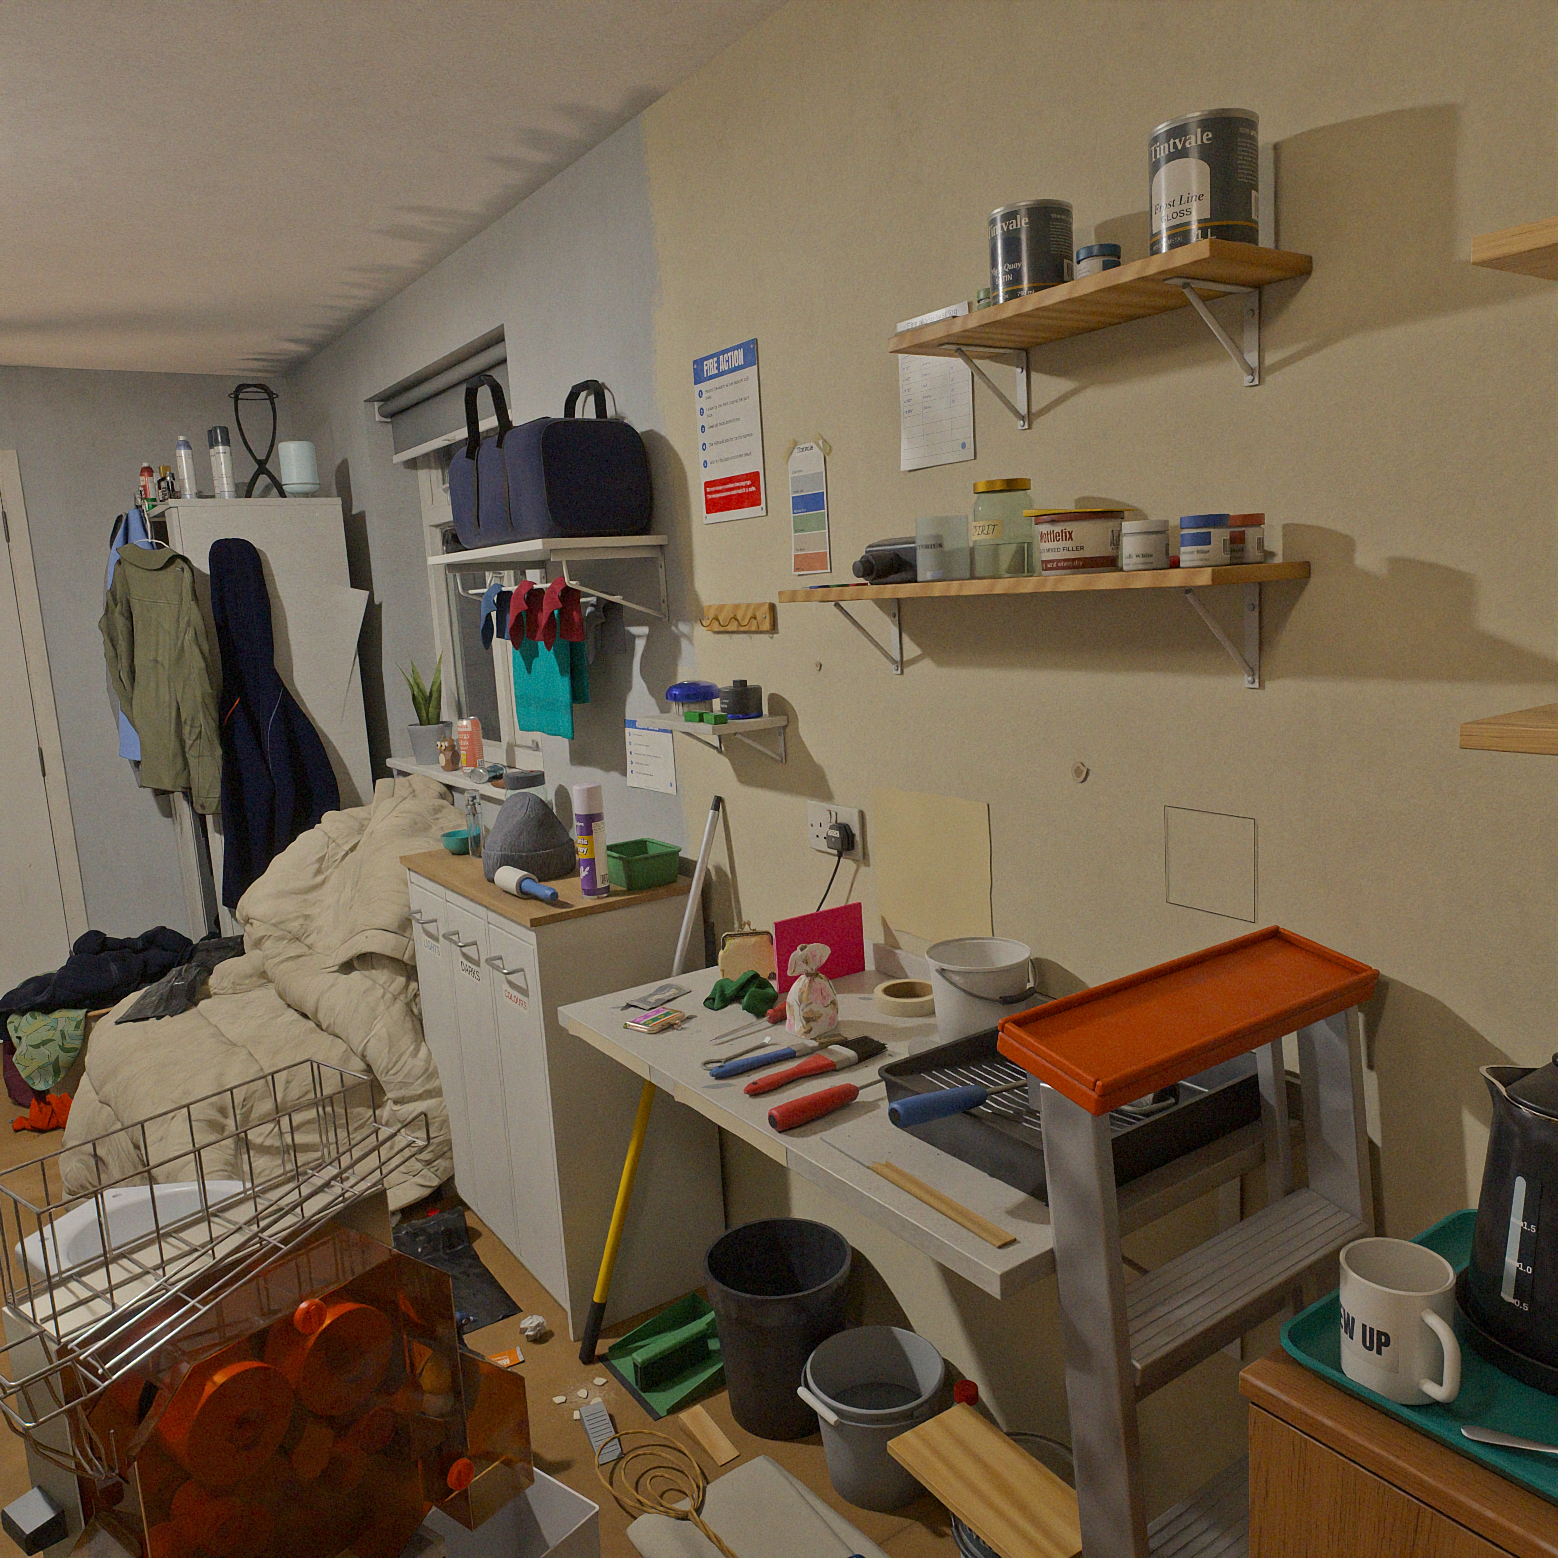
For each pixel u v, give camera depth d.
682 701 2.213
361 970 2.956
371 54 1.972
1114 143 1.426
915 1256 2.048
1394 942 1.275
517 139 2.372
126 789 4.431
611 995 1.960
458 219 2.843
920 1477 1.669
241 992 3.316
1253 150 1.204
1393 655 1.234
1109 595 1.522
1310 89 1.226
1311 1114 1.315
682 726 2.134
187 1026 3.071
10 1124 3.588
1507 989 1.186
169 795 4.514
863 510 1.896
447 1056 2.803
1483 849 1.187
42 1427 1.317
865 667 1.945
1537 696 1.128
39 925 4.318
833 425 1.929
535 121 2.289
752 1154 2.460
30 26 1.814
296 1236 1.468
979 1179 1.293
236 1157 2.721
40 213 2.630
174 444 4.418
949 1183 1.288
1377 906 1.285
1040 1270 1.148
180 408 4.419
